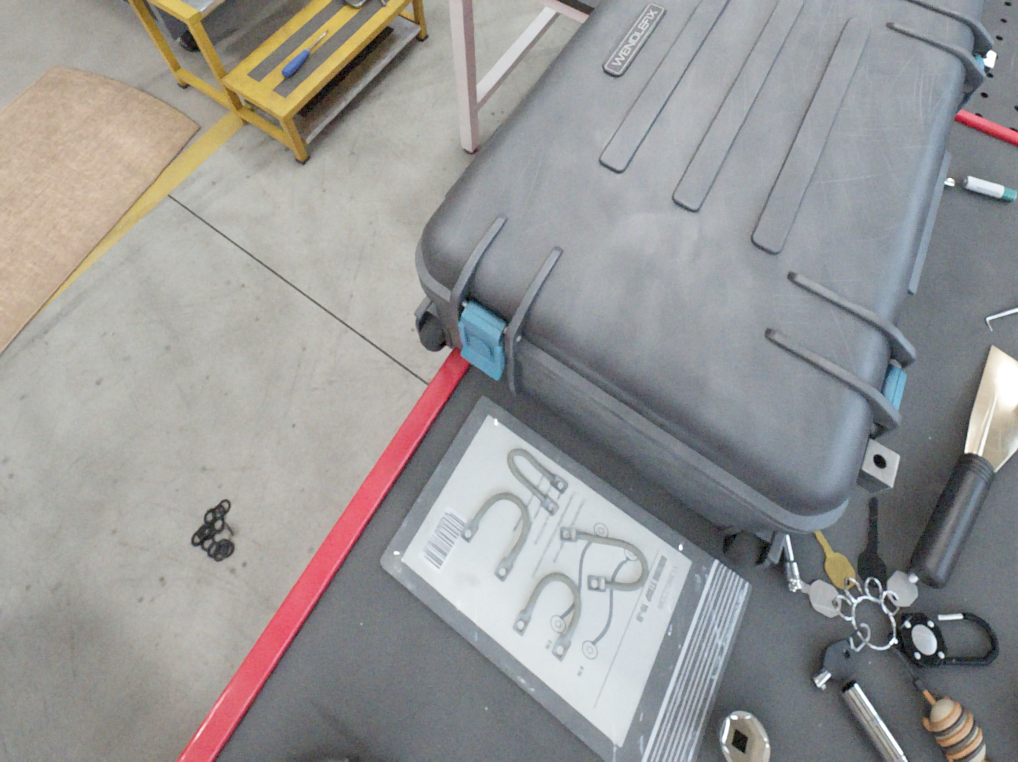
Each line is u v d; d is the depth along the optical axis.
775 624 0.525
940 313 0.680
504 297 0.472
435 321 0.619
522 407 0.623
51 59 2.221
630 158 0.529
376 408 1.552
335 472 1.470
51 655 1.276
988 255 0.719
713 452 0.426
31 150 1.983
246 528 1.404
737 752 0.471
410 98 2.123
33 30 2.304
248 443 1.505
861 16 0.632
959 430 0.612
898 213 0.502
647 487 0.583
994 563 0.550
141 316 1.684
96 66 2.203
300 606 0.524
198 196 1.900
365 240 1.817
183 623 1.306
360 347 1.638
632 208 0.505
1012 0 1.256
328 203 1.887
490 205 0.506
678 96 0.572
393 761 0.476
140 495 1.441
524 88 2.150
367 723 0.488
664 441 0.450
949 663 0.506
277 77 1.870
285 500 1.436
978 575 0.545
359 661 0.510
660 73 0.583
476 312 0.483
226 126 2.052
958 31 0.621
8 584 1.344
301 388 1.579
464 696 0.498
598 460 0.596
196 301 1.709
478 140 1.970
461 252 0.486
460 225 0.495
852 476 0.402
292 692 0.499
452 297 0.477
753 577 0.543
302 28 1.988
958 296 0.691
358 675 0.505
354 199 1.895
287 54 1.923
